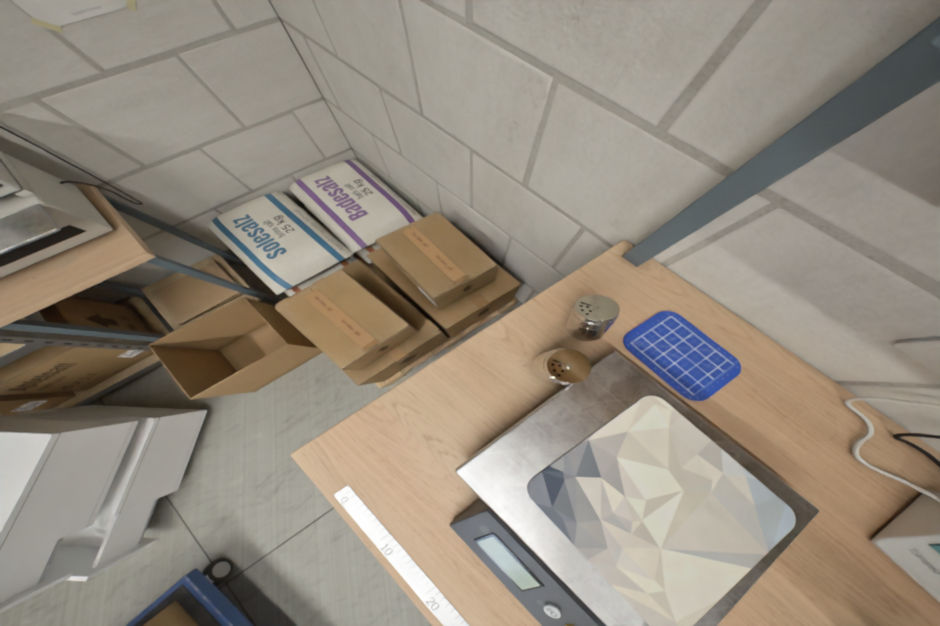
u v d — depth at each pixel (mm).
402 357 930
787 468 412
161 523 1102
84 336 933
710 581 327
